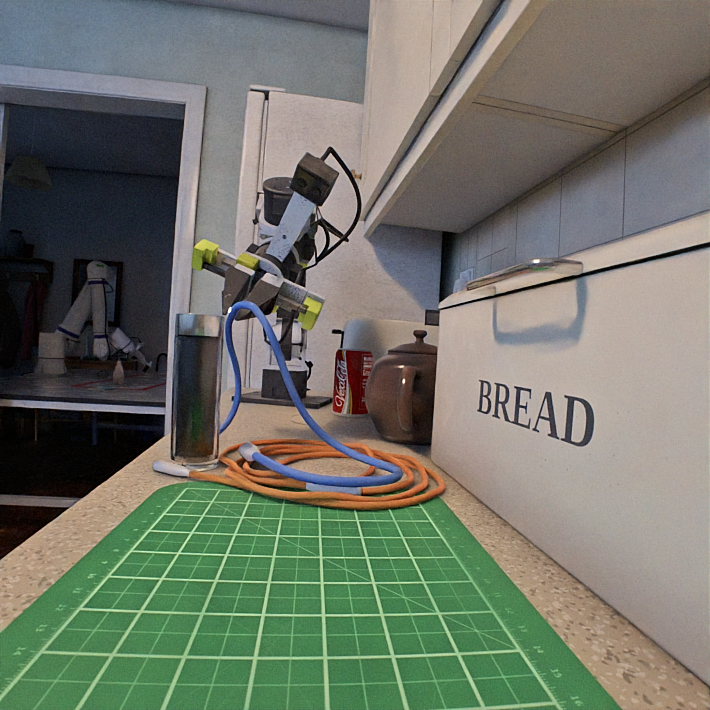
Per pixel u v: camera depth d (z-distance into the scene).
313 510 0.288
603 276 0.206
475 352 0.353
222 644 0.149
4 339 3.787
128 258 4.105
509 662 0.147
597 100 0.523
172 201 4.157
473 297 0.358
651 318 0.175
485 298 0.345
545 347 0.253
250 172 1.132
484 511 0.310
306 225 0.530
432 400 0.500
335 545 0.237
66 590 0.172
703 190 0.459
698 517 0.147
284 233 0.489
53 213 3.968
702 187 0.460
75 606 0.162
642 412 0.177
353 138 1.176
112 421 3.877
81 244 4.024
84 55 1.562
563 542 0.223
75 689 0.122
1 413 3.651
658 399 0.169
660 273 0.171
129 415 4.155
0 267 3.901
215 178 1.666
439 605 0.183
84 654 0.137
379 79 0.954
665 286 0.168
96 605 0.164
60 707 0.115
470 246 1.114
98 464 3.164
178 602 0.172
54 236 3.977
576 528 0.214
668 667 0.149
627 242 0.196
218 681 0.131
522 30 0.370
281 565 0.210
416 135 0.666
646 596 0.167
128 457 3.422
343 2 1.590
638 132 0.556
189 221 1.636
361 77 1.750
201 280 1.671
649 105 0.521
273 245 0.498
